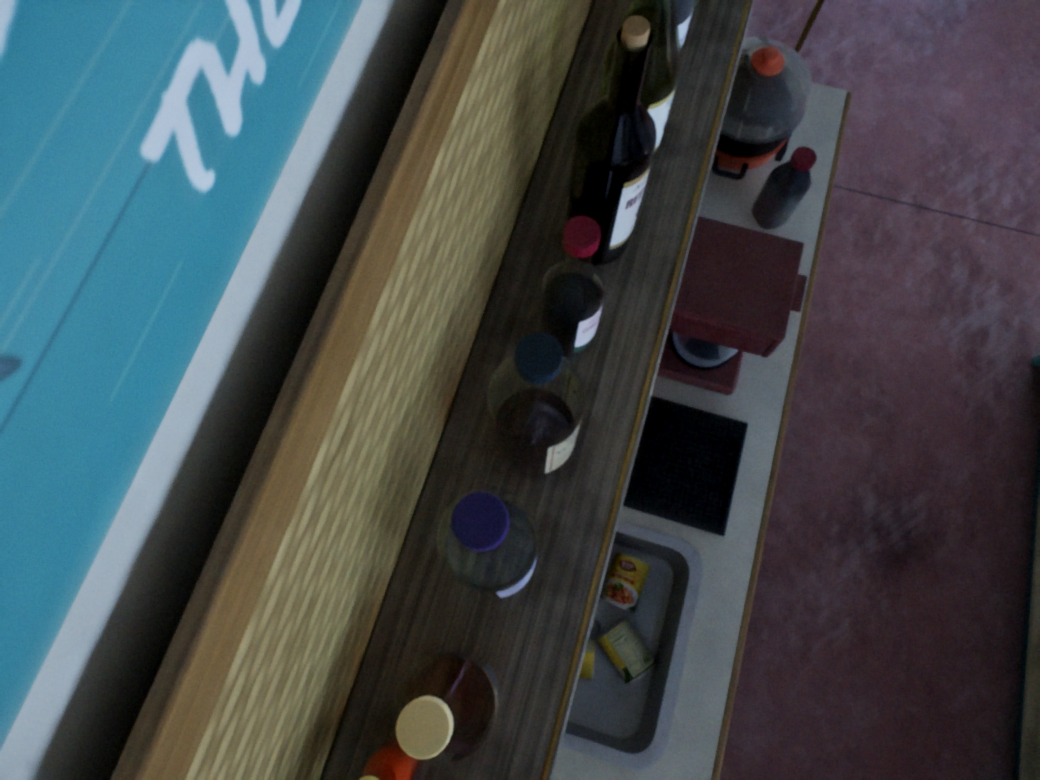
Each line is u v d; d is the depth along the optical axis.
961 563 2.289
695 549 1.428
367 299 0.379
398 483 0.626
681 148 0.867
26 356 0.186
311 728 0.571
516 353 0.505
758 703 2.162
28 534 0.205
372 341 0.445
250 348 0.348
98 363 0.213
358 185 0.415
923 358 2.509
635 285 0.809
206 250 0.250
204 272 0.252
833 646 2.212
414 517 0.729
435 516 0.728
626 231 0.761
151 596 0.323
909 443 2.413
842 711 2.155
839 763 2.111
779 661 2.199
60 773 0.295
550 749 0.631
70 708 0.290
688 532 1.439
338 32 0.299
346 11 0.301
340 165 0.388
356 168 0.407
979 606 2.248
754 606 2.250
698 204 0.842
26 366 0.187
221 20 0.224
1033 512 2.332
